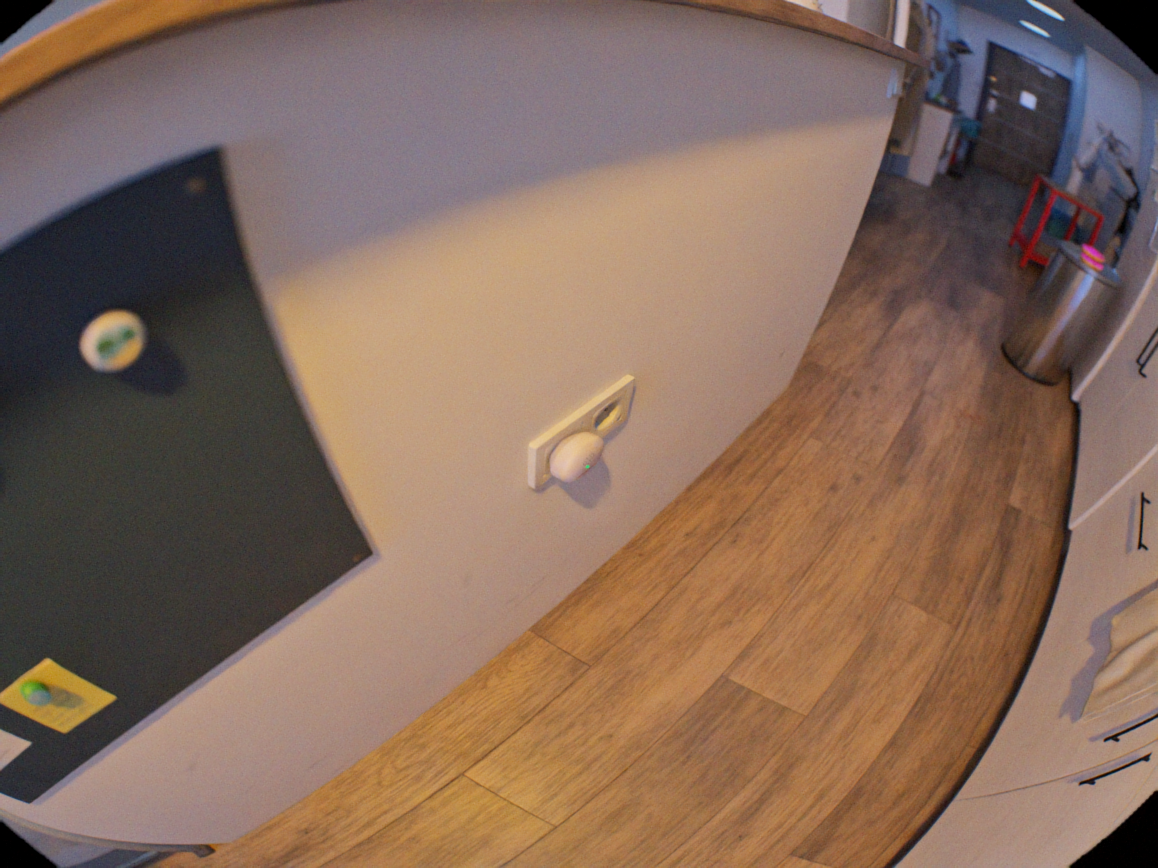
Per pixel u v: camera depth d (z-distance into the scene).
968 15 2.973
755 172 0.568
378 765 0.842
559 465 0.587
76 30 0.055
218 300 0.224
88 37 0.063
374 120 0.224
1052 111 3.396
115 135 0.135
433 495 0.491
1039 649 0.893
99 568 0.240
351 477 0.390
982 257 2.534
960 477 1.394
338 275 0.276
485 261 0.356
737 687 0.993
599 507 0.894
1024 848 0.292
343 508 0.393
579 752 0.892
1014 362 1.787
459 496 0.528
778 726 0.926
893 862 0.631
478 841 0.739
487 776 0.847
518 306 0.415
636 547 1.223
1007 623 1.061
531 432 0.559
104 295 0.176
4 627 0.187
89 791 0.281
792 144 0.595
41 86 0.077
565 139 0.328
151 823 0.394
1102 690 0.497
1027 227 3.215
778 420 1.514
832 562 1.203
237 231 0.208
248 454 0.294
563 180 0.356
